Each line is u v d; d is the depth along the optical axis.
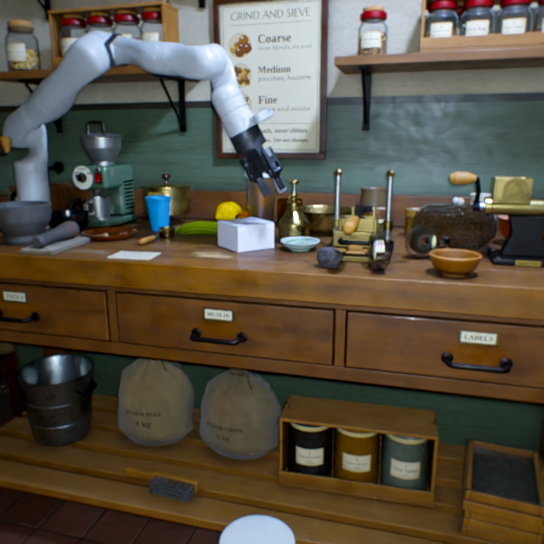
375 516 1.376
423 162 1.584
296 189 1.708
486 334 1.031
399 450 1.402
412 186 1.608
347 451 1.441
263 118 1.162
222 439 1.597
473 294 0.992
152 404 1.641
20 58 1.653
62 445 1.701
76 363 1.839
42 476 1.546
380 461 1.565
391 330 1.083
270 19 1.595
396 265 1.135
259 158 1.210
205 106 1.725
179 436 1.697
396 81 1.552
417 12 1.495
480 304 0.993
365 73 1.509
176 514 1.388
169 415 1.654
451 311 1.011
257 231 1.287
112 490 1.483
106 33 1.280
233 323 1.177
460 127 1.534
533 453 1.435
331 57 1.586
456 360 1.061
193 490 1.455
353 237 1.191
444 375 1.075
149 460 1.657
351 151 1.633
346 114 1.611
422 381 1.094
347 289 1.056
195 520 1.374
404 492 1.413
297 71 1.609
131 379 1.663
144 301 1.227
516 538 1.263
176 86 1.737
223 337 1.192
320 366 1.149
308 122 1.636
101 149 1.583
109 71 1.562
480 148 1.532
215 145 1.747
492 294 0.983
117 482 1.518
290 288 1.089
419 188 1.604
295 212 1.351
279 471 1.491
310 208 1.576
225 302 1.171
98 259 1.205
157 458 1.646
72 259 1.217
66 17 1.602
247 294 1.118
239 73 1.658
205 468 1.606
